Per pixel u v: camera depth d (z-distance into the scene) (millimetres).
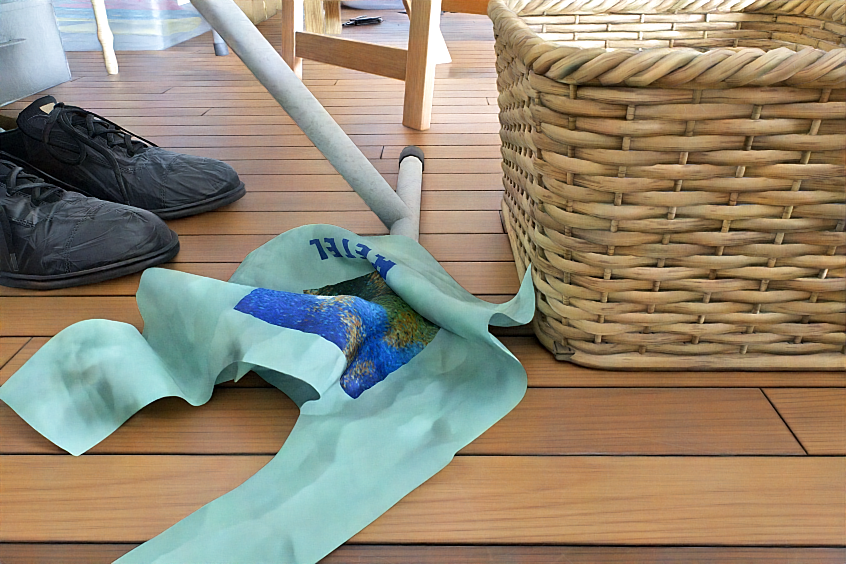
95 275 504
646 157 328
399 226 545
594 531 295
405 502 312
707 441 347
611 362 398
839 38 526
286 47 1139
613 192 344
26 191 525
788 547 287
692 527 296
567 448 343
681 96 313
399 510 307
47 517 306
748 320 380
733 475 325
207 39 1798
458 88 1169
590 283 373
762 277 365
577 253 370
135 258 510
